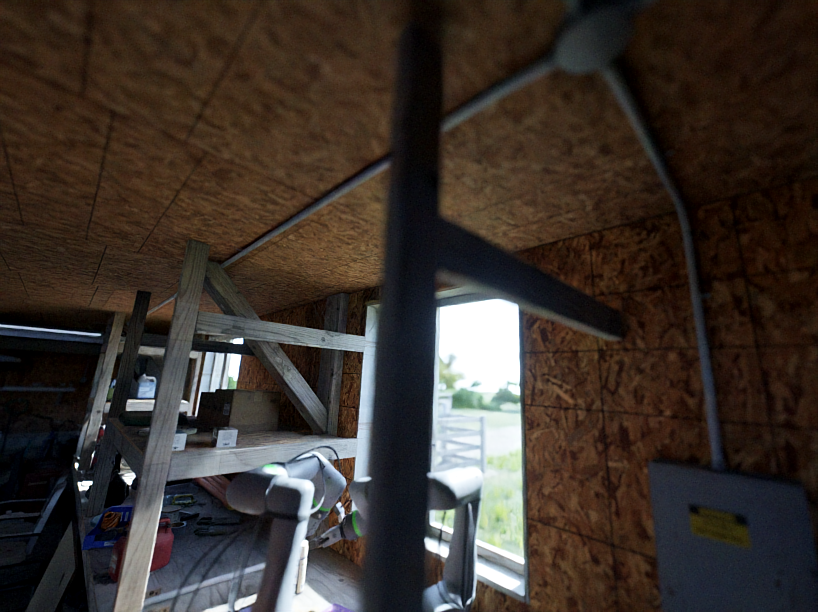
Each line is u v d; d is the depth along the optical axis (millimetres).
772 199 1000
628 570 1070
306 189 1139
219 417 2198
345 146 920
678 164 927
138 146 962
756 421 938
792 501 794
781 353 929
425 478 476
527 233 1381
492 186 1070
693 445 1019
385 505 424
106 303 3305
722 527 864
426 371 504
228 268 2027
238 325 1702
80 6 596
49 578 2758
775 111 742
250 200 1228
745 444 944
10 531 3356
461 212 1240
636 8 529
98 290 2766
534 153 911
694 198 1081
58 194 1252
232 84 741
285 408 2817
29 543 2970
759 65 642
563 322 935
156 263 2001
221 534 2176
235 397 2111
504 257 705
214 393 2524
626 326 1201
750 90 695
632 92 713
